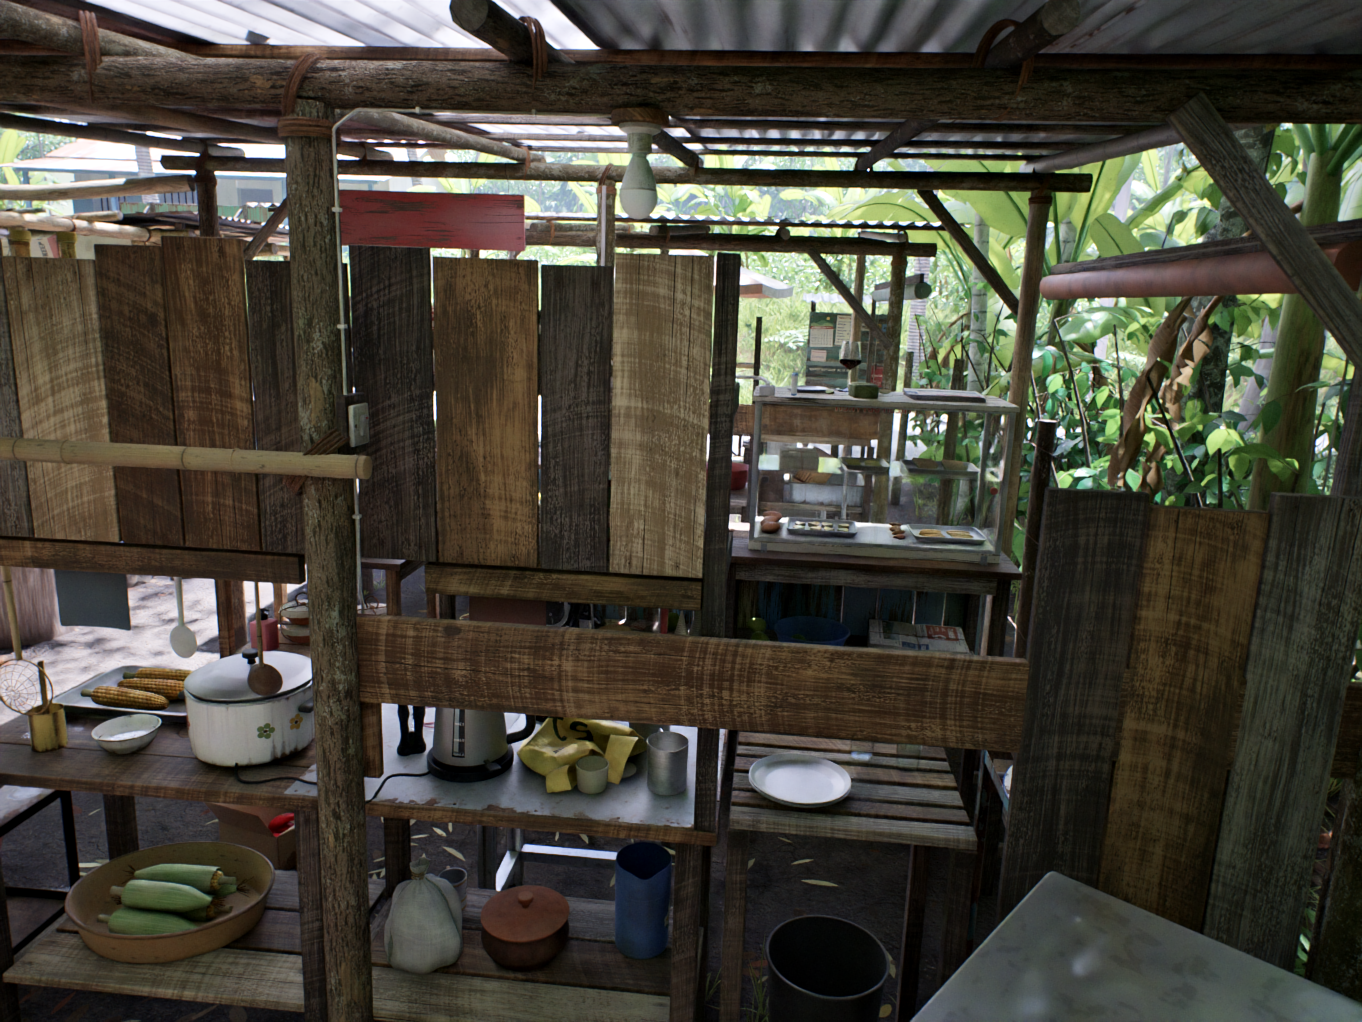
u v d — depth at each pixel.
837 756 2.021
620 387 1.599
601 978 2.086
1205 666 1.501
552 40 1.682
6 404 1.721
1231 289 2.139
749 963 2.582
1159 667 1.509
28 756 1.968
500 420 1.633
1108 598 1.495
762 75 1.351
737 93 1.358
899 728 1.576
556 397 1.614
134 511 1.739
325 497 1.548
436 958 2.066
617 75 1.370
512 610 1.769
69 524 1.758
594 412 1.613
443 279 1.592
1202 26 1.445
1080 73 1.314
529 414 1.625
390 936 2.090
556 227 5.128
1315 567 1.452
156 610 5.217
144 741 1.992
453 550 1.691
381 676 1.654
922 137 3.262
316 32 1.711
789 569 3.507
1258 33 1.528
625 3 1.397
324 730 1.634
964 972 1.167
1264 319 20.011
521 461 1.644
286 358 1.649
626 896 2.120
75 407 1.708
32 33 1.364
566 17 1.528
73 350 1.686
